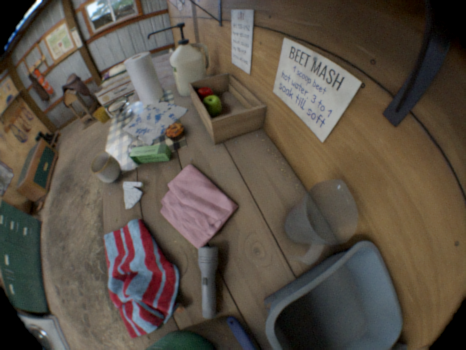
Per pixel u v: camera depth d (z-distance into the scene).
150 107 0.593
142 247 0.282
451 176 0.061
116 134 0.511
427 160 0.095
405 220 0.139
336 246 0.311
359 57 0.135
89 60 1.446
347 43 0.138
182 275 0.281
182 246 0.317
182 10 0.825
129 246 0.297
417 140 0.104
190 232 0.331
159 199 0.376
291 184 0.405
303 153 0.364
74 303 0.606
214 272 0.268
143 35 1.786
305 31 0.189
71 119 2.051
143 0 1.230
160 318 0.211
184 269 0.289
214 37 0.547
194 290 0.265
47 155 1.282
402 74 0.091
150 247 0.284
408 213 0.134
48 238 0.890
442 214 0.075
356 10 0.091
